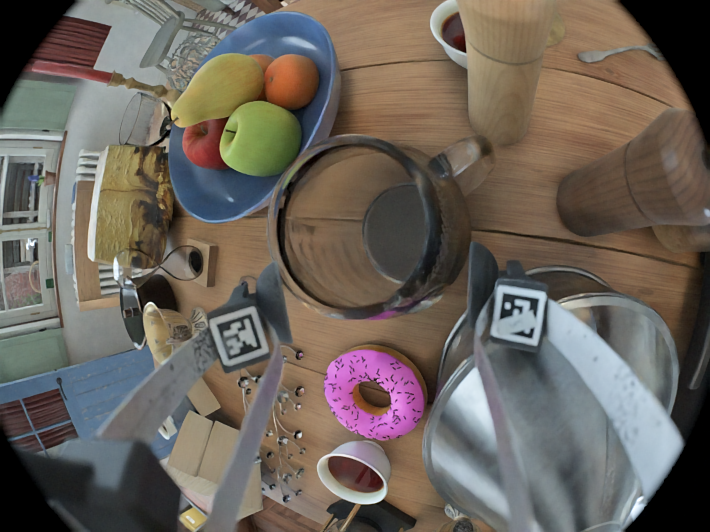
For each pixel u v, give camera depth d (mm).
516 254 206
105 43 965
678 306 121
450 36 168
